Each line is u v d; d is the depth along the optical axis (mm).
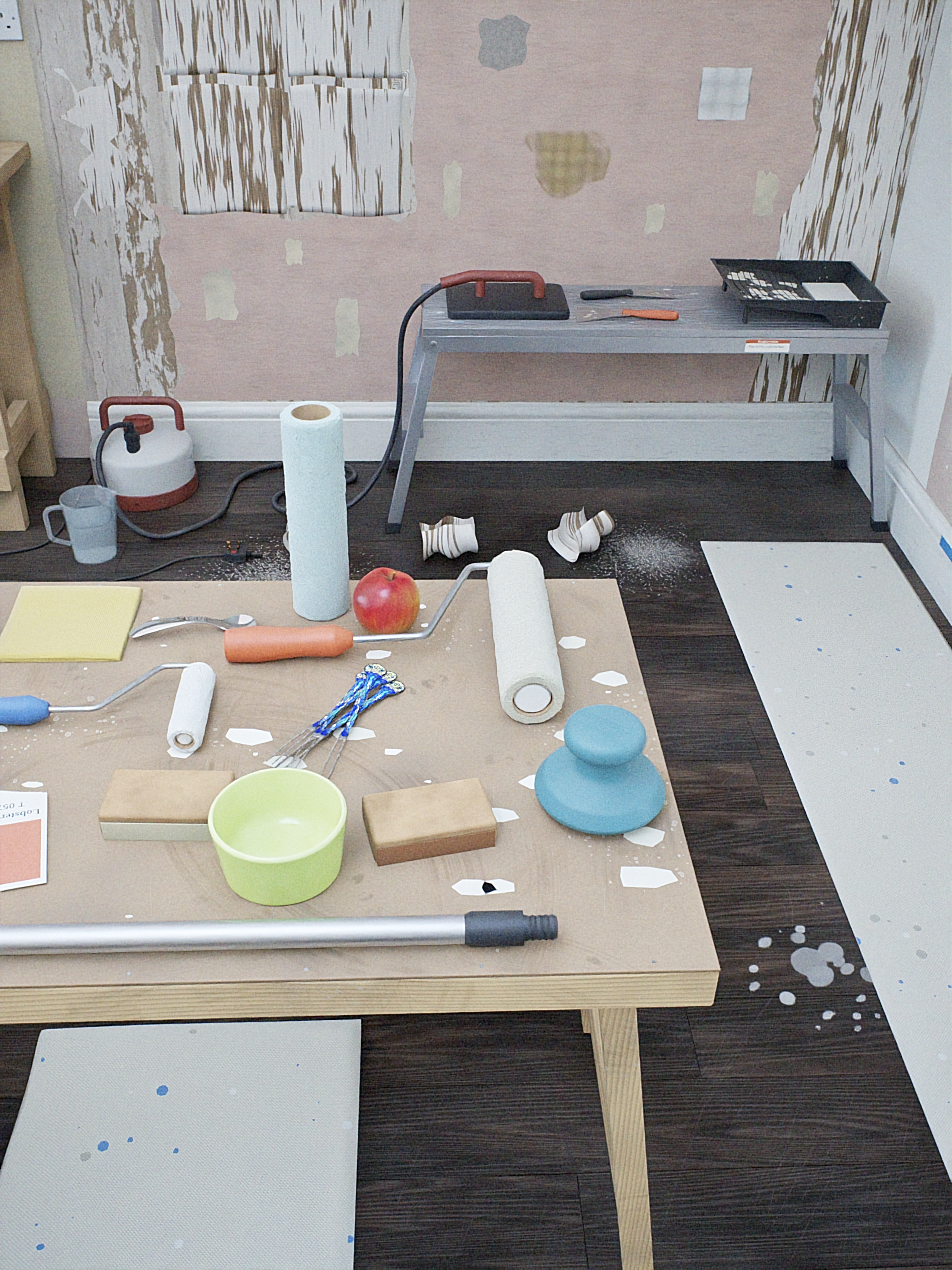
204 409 3157
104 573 2761
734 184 2919
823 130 2859
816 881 2025
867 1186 1580
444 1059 1722
